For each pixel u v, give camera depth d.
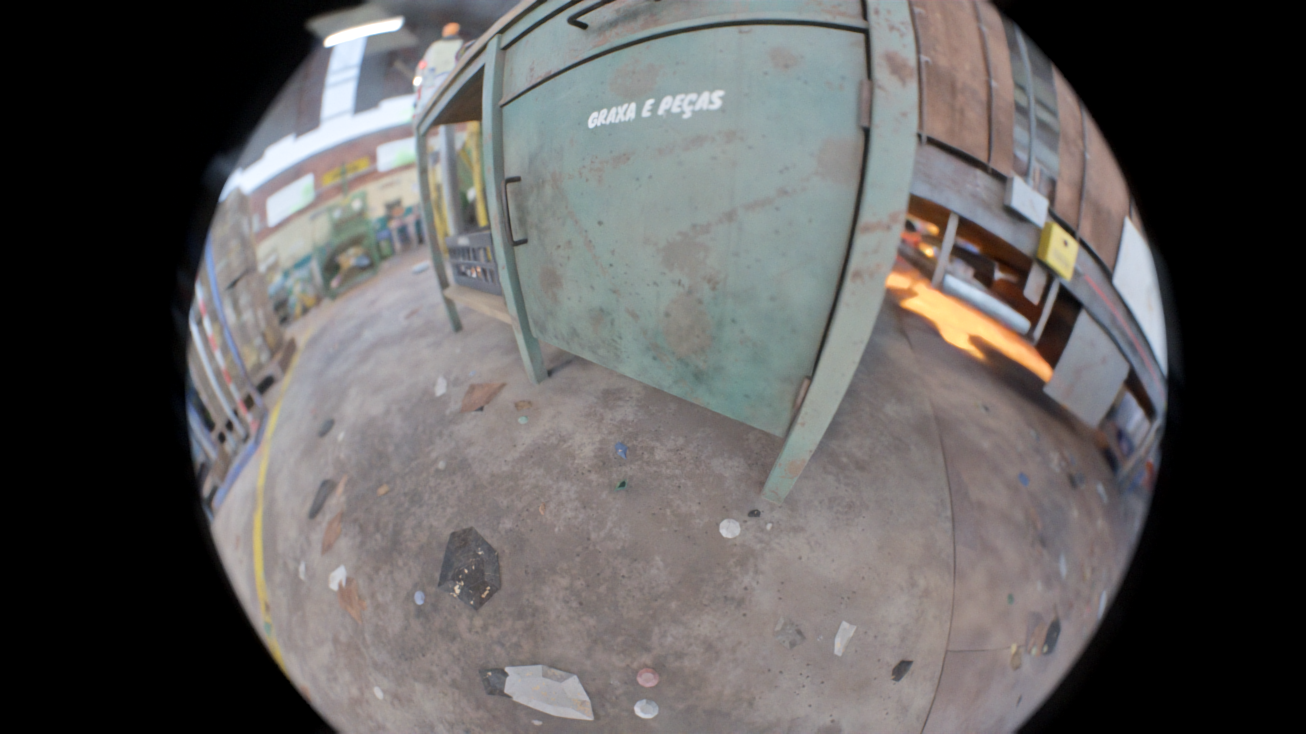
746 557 0.365
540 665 0.210
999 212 0.328
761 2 0.089
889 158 0.138
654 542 0.385
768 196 0.231
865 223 0.183
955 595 0.227
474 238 0.596
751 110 0.184
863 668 0.191
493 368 0.718
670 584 0.332
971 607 0.192
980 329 1.316
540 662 0.215
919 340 0.989
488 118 0.286
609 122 0.250
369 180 3.086
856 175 0.176
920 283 1.587
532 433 0.543
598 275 0.398
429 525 0.338
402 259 3.455
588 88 0.226
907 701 0.112
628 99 0.222
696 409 0.622
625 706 0.182
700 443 0.546
